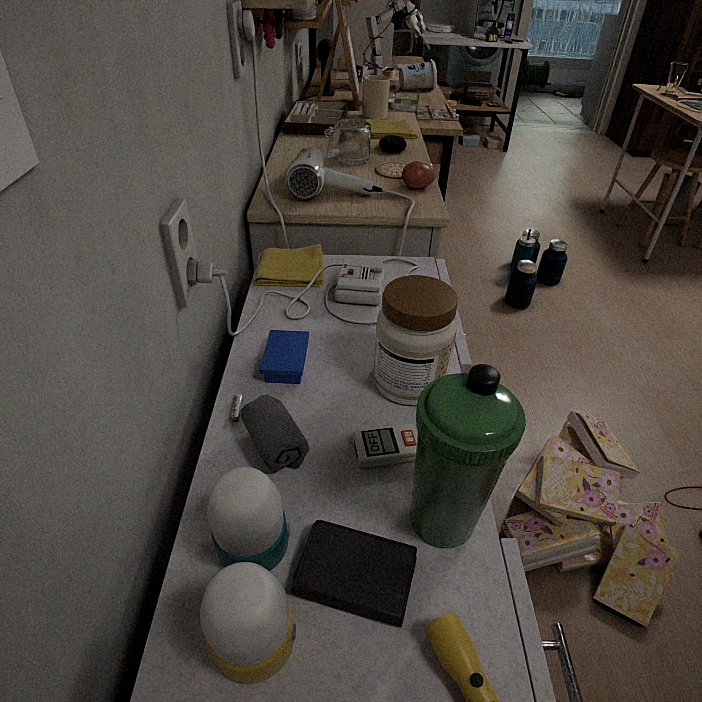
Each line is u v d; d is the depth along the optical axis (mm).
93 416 433
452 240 2625
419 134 1439
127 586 504
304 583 471
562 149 3855
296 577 475
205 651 438
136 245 514
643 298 2252
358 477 587
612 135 4092
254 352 755
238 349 759
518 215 2888
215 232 819
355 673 428
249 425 586
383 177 1174
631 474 1294
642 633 1144
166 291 605
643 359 1920
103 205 441
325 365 736
